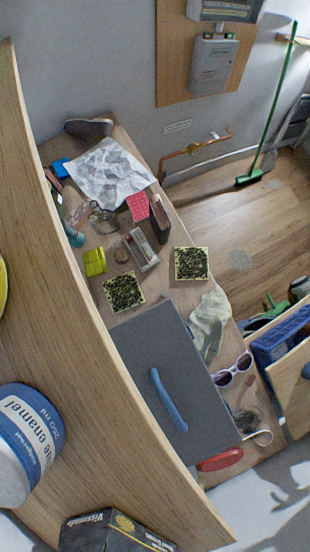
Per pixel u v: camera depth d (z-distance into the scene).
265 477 0.455
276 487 0.389
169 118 0.936
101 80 0.588
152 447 0.135
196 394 0.423
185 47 0.536
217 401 0.419
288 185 1.628
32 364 0.146
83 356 0.147
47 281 0.156
